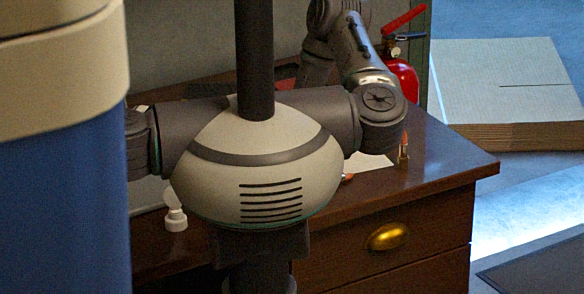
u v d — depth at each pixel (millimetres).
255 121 1759
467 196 2467
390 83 1874
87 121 431
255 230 1776
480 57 4375
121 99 449
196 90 2666
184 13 2690
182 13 2687
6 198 426
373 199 2300
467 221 2497
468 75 4247
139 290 2946
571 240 3529
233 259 1863
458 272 2547
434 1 5120
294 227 1869
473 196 2475
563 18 4953
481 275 3379
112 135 446
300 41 2873
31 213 434
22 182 426
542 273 3384
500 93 4124
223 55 2785
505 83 4189
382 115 1822
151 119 1777
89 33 416
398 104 1837
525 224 3603
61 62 412
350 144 1822
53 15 405
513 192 3764
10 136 414
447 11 5026
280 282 1909
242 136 1742
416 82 2896
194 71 2765
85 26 413
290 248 1874
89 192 444
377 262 2420
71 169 434
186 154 1764
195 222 2233
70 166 434
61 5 405
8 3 395
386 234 2377
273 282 1898
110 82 431
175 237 2190
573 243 3513
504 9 5040
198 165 1745
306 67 2064
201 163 1743
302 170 1739
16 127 414
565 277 3366
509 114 3990
